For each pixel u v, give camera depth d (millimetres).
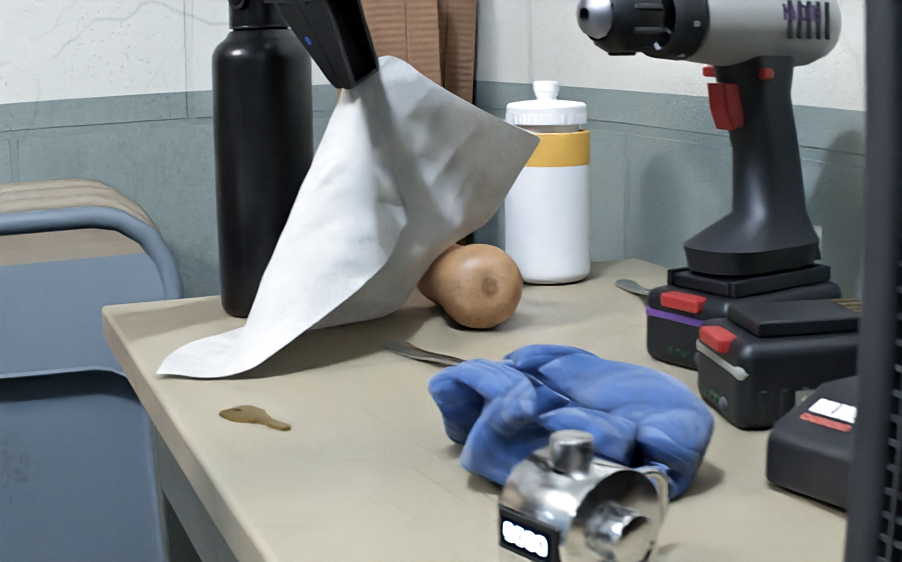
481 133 869
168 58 1404
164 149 1419
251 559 532
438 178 901
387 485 586
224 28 1422
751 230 771
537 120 1025
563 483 450
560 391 632
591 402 584
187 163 1431
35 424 1180
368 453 633
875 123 370
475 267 875
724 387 664
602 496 446
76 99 1373
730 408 655
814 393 567
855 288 885
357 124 846
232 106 915
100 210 1222
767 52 753
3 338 1202
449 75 1459
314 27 838
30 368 1210
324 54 852
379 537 523
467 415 613
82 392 1196
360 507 558
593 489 443
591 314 939
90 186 1328
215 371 781
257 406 717
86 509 1200
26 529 1179
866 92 373
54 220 1203
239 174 922
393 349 834
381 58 877
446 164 895
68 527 1194
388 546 513
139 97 1399
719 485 572
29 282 1213
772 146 773
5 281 1205
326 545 514
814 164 919
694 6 711
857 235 879
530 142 864
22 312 1210
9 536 1173
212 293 1465
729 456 612
